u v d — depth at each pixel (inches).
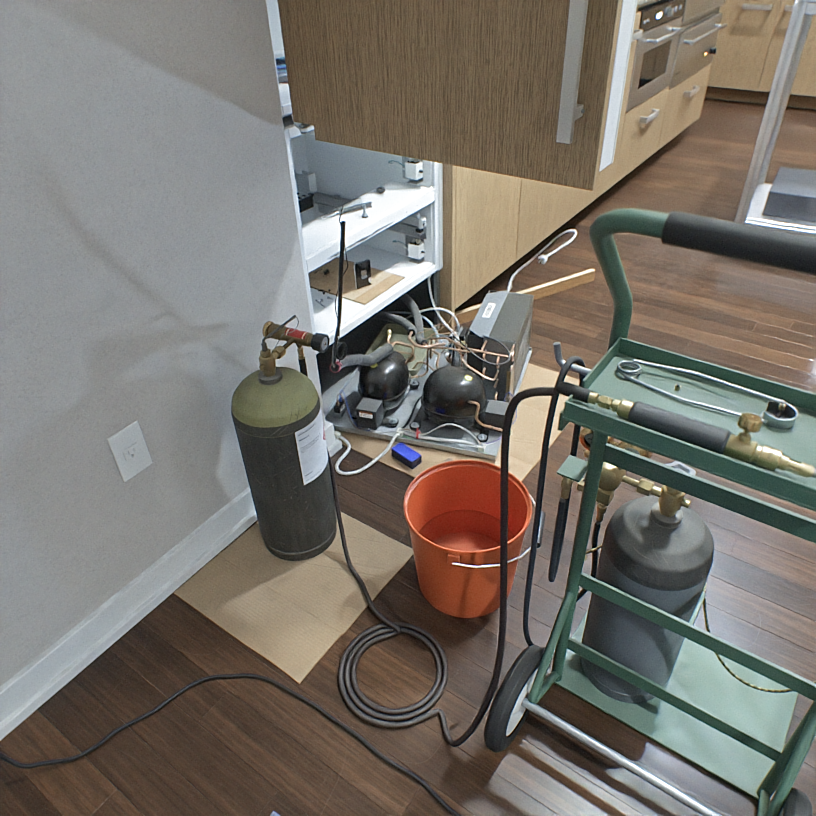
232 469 63.99
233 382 60.17
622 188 139.32
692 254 113.30
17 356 43.15
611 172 126.14
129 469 53.47
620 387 31.12
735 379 30.52
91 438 49.83
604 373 32.07
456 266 89.16
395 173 83.57
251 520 67.39
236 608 59.49
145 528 57.30
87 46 40.35
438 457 74.49
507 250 100.36
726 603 58.22
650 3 116.76
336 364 65.63
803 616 56.92
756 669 39.77
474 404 73.52
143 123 44.92
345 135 53.58
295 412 53.83
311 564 63.13
